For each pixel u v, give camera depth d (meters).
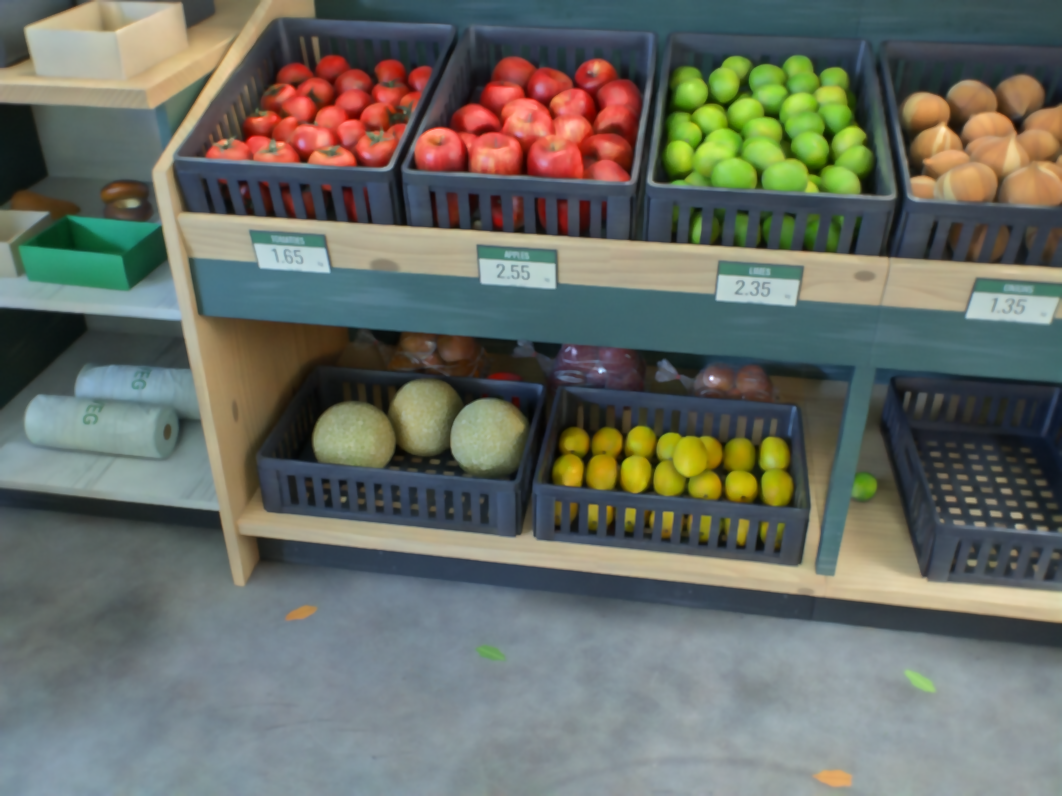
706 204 1.364
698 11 1.845
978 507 1.815
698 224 1.402
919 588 1.650
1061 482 1.876
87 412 1.959
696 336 1.469
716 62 1.687
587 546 1.736
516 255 1.435
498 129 1.593
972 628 1.733
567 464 1.833
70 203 2.020
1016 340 1.396
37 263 1.772
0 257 1.789
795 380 2.183
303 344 2.041
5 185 2.094
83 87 1.455
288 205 1.481
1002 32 1.784
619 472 1.849
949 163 1.451
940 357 1.427
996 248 1.354
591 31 1.684
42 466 1.974
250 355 1.792
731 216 1.370
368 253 1.478
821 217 1.350
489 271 1.462
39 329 2.246
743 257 1.384
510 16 1.900
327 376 2.015
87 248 1.902
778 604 1.772
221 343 1.674
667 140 1.642
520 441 1.827
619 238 1.417
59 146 2.191
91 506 2.006
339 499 1.773
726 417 2.065
